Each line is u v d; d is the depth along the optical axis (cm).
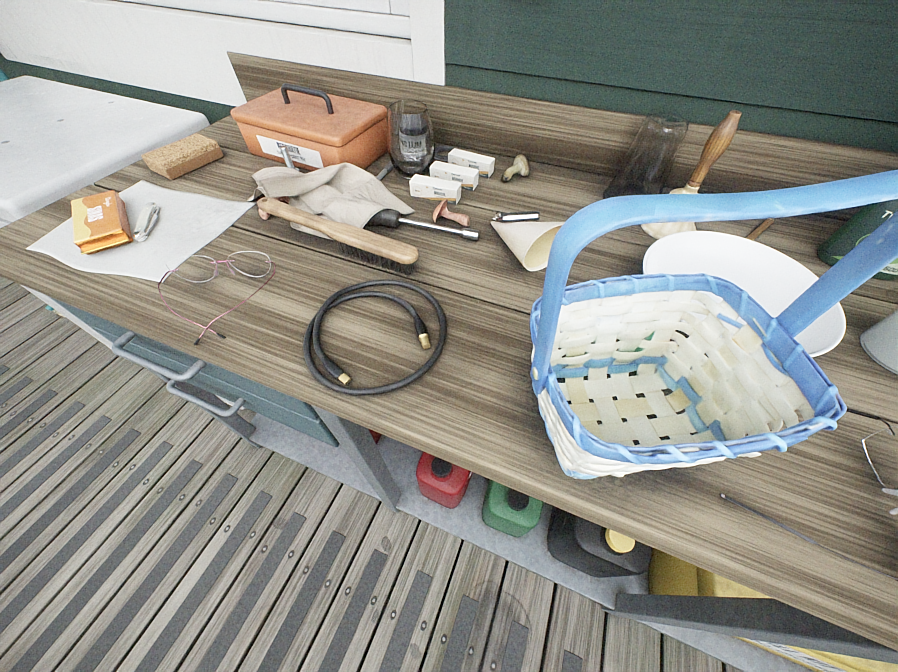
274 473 111.7
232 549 98.7
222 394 62.5
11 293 159.5
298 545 99.6
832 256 47.2
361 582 94.3
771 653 80.0
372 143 62.1
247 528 101.9
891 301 44.1
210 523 102.8
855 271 21.0
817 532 28.0
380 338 39.5
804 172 51.8
